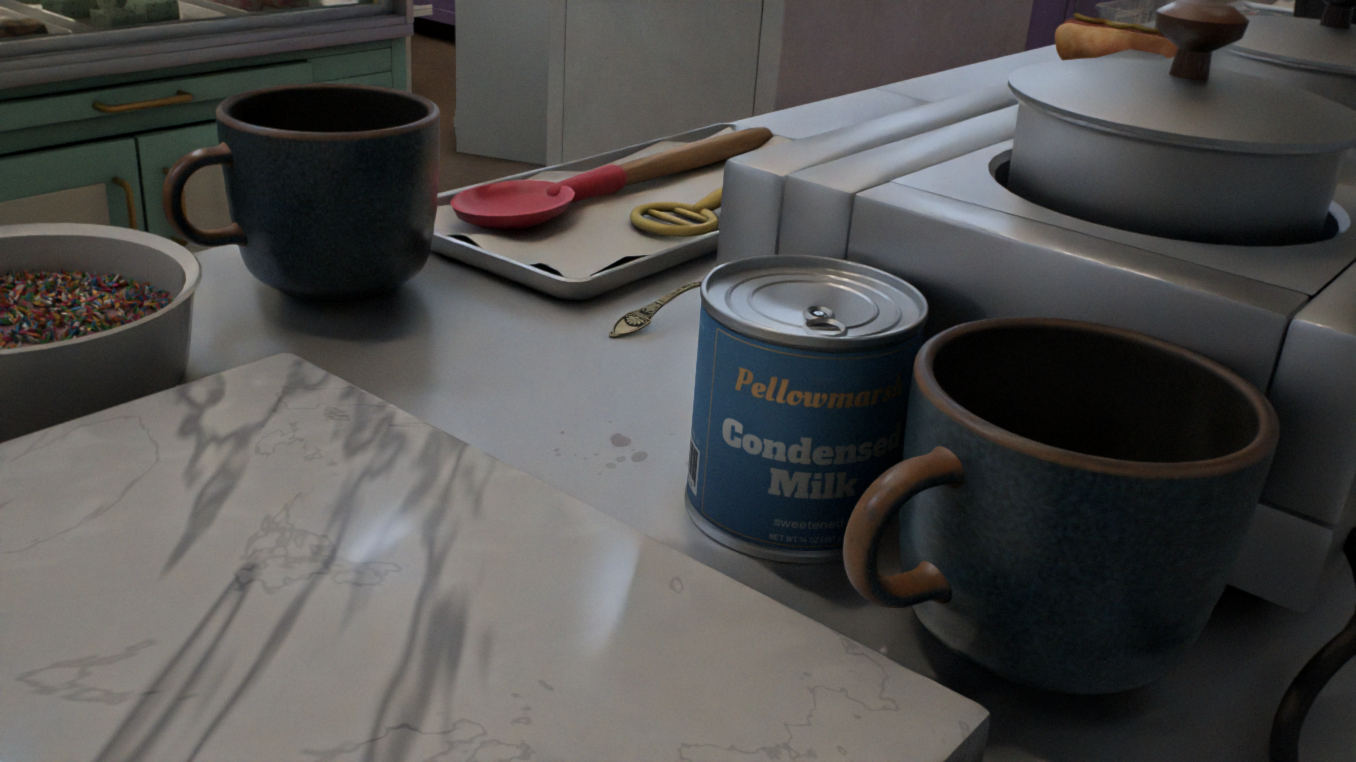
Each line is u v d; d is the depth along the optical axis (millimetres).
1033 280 417
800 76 2895
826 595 409
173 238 1797
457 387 528
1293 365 372
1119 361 400
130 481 391
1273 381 378
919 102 1076
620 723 306
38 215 1641
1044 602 338
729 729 306
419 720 302
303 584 349
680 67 2994
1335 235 450
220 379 458
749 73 2873
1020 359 405
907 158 499
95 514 373
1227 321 380
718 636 340
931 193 457
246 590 344
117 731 292
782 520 418
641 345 579
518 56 3927
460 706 308
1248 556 397
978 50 3532
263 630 329
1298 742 358
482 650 328
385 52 2008
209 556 358
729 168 485
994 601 345
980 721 317
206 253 649
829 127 975
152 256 539
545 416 510
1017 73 482
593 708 310
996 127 557
